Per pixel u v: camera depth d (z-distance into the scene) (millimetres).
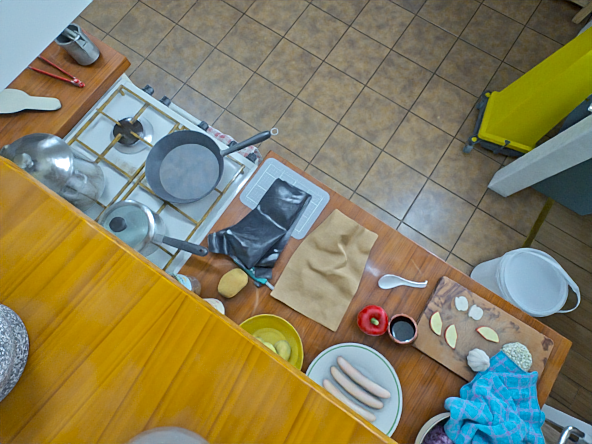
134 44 2210
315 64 2180
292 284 953
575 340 1802
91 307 270
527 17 2260
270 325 922
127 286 274
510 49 2207
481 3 2288
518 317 942
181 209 1061
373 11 2272
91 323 267
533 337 913
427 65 2179
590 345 1797
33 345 263
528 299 1535
